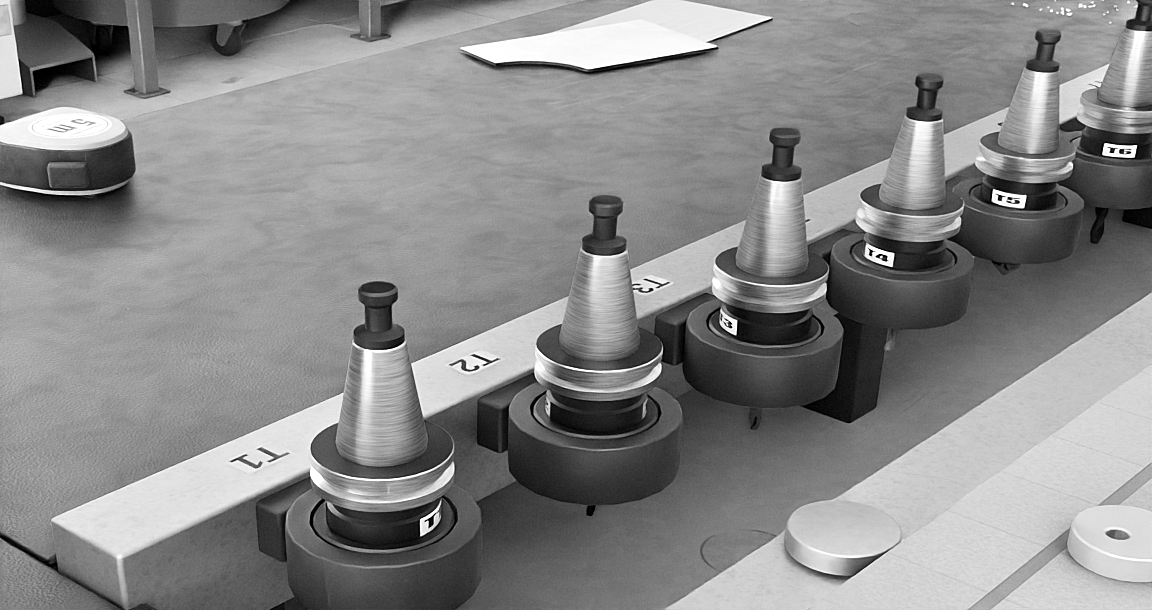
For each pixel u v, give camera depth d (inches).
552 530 36.22
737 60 50.23
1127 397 30.24
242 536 25.97
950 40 52.78
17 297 34.00
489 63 49.32
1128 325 34.15
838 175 41.58
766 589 25.38
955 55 51.29
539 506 37.08
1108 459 28.20
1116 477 27.67
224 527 25.60
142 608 24.77
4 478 27.70
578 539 35.92
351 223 37.98
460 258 36.35
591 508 29.51
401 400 23.87
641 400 28.13
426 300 34.37
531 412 28.78
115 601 24.78
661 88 47.57
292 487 26.30
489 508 36.95
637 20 53.29
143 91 140.20
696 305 32.78
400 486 23.94
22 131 38.56
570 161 42.00
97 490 27.43
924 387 42.67
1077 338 45.49
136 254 36.10
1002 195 37.47
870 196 34.37
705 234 37.93
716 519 36.78
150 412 29.84
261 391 30.65
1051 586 24.77
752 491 37.88
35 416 29.60
